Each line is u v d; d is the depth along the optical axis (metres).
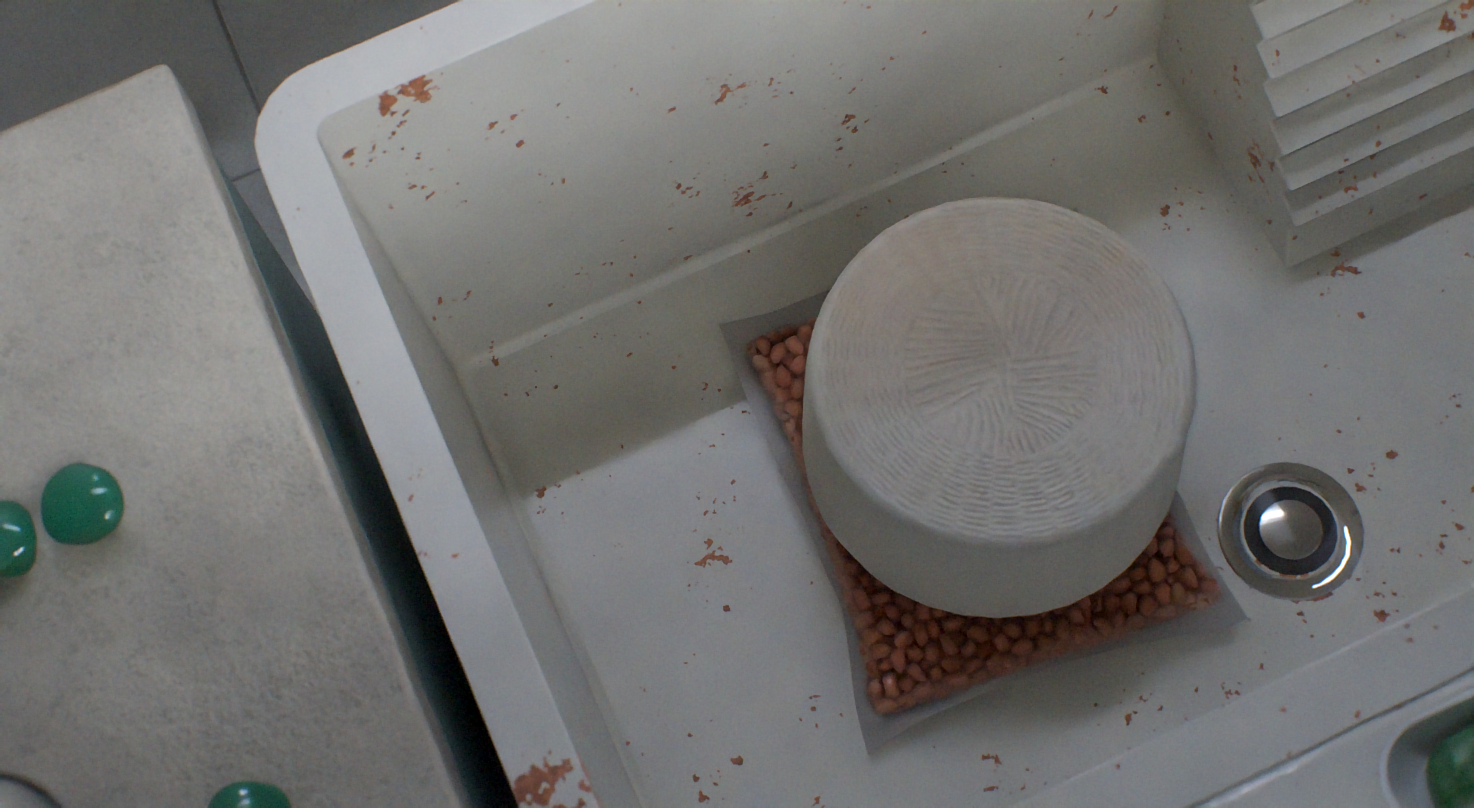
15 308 0.915
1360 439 1.185
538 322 1.236
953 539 1.032
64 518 0.854
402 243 1.091
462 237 1.112
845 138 1.202
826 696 1.152
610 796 0.930
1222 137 1.234
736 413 1.217
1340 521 1.167
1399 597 1.150
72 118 0.949
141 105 0.949
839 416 1.058
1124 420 1.047
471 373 1.238
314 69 0.973
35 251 0.925
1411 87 1.164
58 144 0.944
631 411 1.222
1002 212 1.097
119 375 0.899
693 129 1.119
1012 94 1.245
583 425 1.221
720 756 1.143
